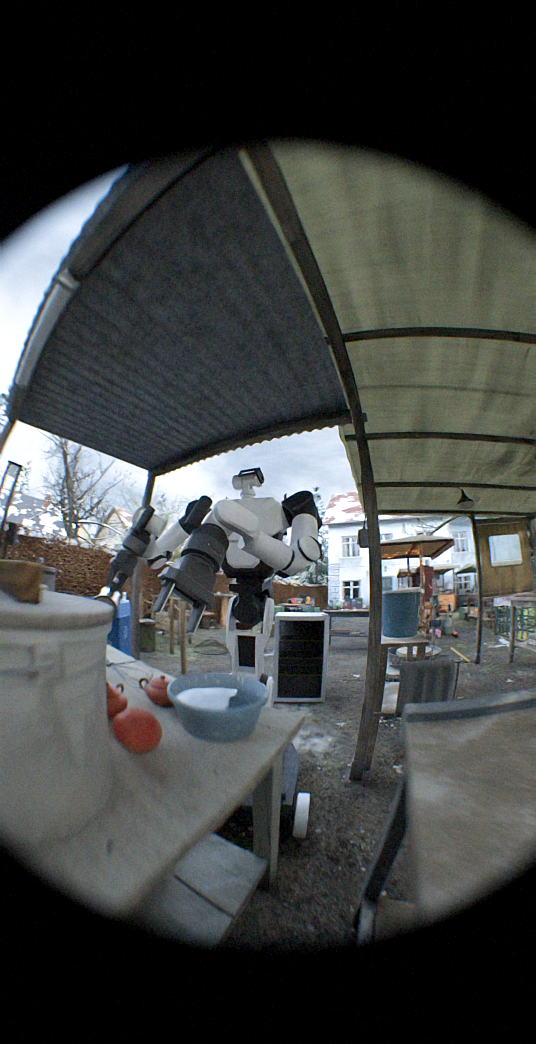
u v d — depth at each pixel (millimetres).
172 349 711
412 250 299
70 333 450
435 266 323
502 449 1195
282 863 317
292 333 701
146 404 1067
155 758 226
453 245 225
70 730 107
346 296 570
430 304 487
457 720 231
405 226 227
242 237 285
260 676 856
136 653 1584
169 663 2726
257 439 1470
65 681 118
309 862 317
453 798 97
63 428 1019
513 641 1758
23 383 477
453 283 356
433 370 825
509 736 144
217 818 143
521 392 661
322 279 475
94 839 66
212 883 175
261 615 888
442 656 2738
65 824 60
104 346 579
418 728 245
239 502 862
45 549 2726
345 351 793
